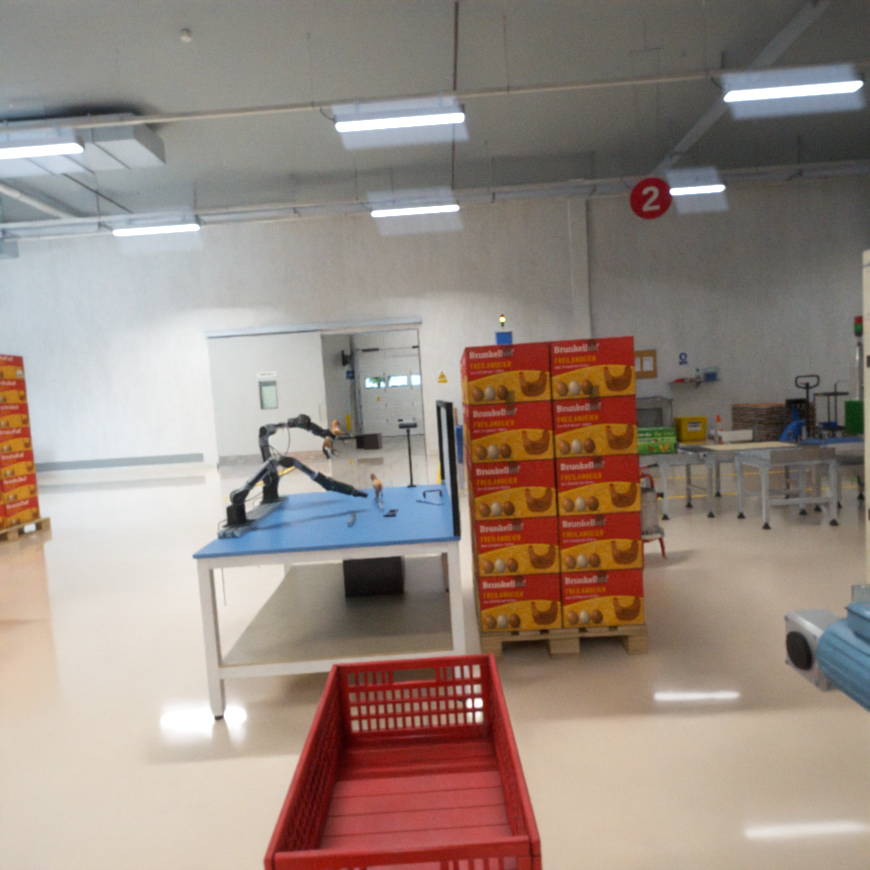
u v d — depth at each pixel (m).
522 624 2.754
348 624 2.733
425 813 1.167
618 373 2.659
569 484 2.699
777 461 4.727
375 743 1.408
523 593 2.743
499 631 2.763
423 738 1.408
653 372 12.405
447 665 1.397
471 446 2.701
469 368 2.675
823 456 4.715
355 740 1.408
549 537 2.720
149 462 12.823
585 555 2.722
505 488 2.710
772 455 4.725
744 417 10.387
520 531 2.722
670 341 12.362
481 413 2.689
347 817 1.170
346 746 1.408
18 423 6.544
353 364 19.256
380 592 3.110
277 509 3.237
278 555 2.361
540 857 0.816
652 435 5.395
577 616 2.744
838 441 5.426
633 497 2.697
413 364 19.100
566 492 2.701
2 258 12.522
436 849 0.814
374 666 1.396
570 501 2.704
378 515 2.889
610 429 2.677
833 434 11.380
